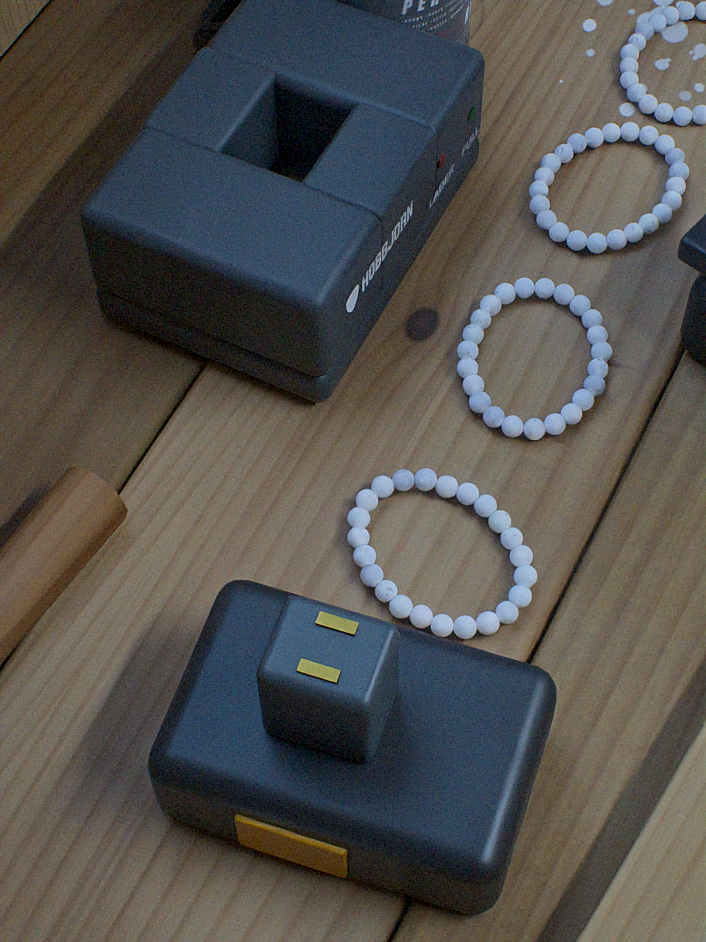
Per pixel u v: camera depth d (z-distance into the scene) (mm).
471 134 666
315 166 612
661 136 697
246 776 514
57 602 594
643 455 625
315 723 500
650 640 585
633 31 741
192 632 587
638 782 558
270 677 487
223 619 542
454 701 526
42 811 553
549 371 645
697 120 707
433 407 636
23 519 611
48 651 584
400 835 504
